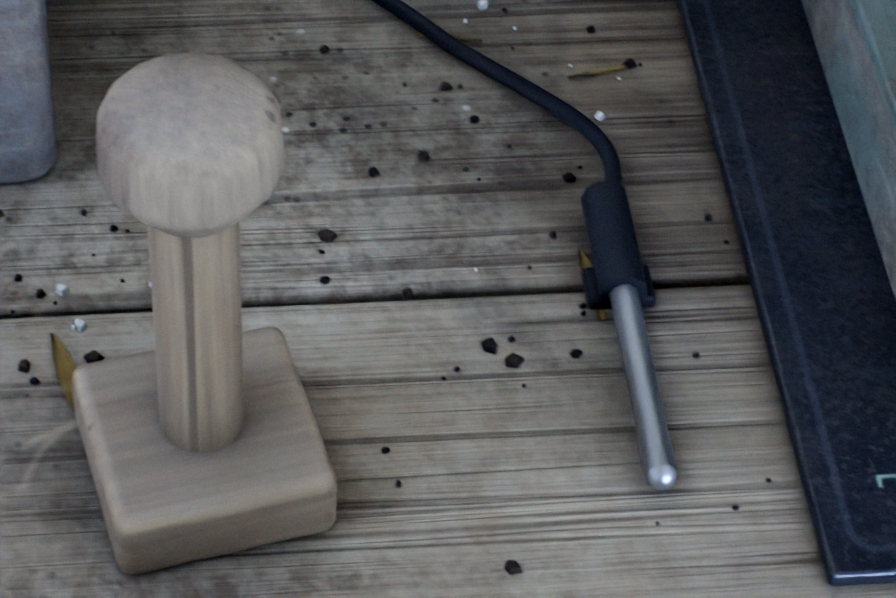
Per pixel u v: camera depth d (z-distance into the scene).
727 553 0.452
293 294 0.493
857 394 0.476
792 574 0.449
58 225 0.502
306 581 0.443
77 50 0.540
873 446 0.467
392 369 0.479
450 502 0.457
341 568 0.445
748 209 0.510
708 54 0.543
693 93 0.540
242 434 0.445
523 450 0.467
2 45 0.480
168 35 0.545
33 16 0.479
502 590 0.444
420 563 0.447
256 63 0.540
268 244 0.501
